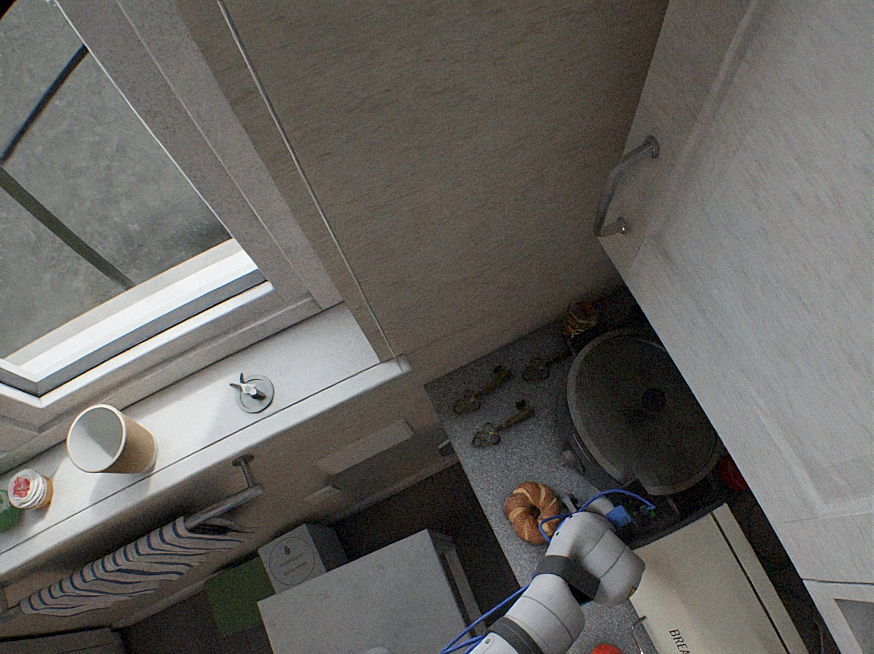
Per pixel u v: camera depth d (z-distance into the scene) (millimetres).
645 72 548
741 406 546
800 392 449
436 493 1936
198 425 867
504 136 542
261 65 350
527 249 787
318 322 914
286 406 876
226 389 883
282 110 392
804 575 575
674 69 406
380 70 402
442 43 406
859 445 405
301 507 1524
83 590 932
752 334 477
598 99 555
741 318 482
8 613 894
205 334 835
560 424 1002
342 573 1132
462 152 535
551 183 661
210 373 891
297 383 886
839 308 366
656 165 493
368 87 412
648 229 562
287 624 1104
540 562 572
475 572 1865
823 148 316
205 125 504
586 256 910
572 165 647
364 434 1202
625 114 601
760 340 470
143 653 1785
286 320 889
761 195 388
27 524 823
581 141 611
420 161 518
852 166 302
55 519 825
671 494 853
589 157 648
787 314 421
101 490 839
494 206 648
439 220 621
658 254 568
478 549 1885
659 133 465
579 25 450
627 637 965
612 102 570
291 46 349
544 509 1002
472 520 1911
